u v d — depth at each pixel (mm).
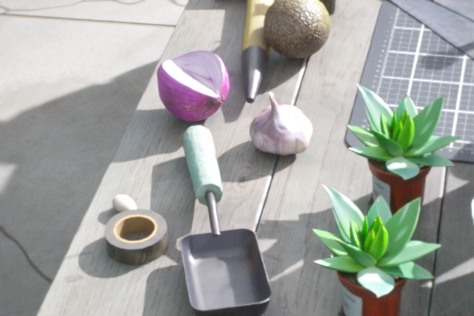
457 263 1030
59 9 2912
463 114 1200
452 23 1336
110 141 2470
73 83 2649
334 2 1360
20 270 2168
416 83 1247
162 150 1178
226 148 1176
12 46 2785
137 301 1010
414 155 1054
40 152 2451
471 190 1108
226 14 1381
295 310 993
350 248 908
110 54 2738
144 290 1021
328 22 1270
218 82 1186
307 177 1134
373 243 922
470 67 1267
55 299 1017
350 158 1154
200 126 1156
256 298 990
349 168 1142
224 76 1189
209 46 1327
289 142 1136
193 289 999
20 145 2473
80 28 2836
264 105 1232
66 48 2767
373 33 1333
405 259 935
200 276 1024
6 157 2442
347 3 1388
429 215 1082
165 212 1102
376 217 929
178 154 1172
